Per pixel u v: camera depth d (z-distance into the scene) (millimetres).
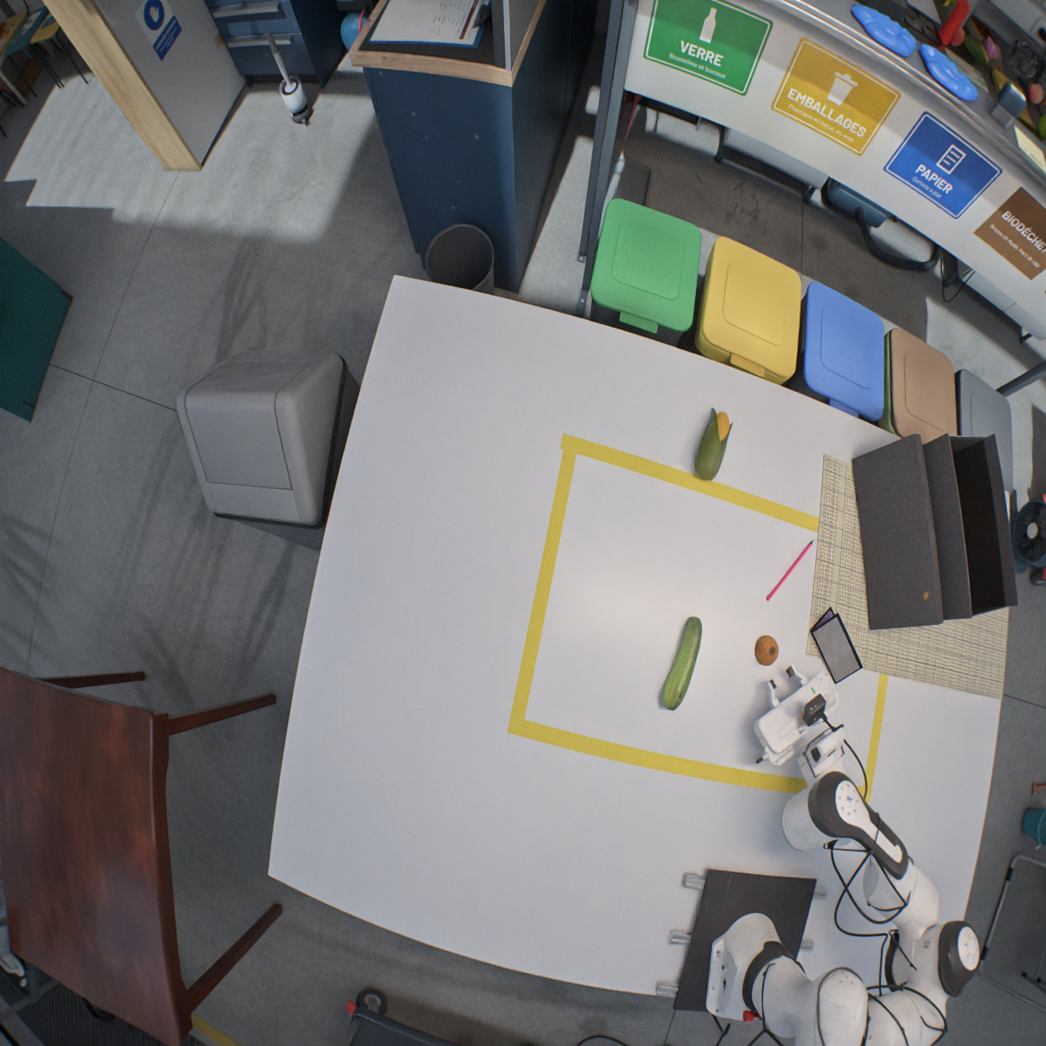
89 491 1751
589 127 2032
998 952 1461
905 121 791
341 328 1862
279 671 1663
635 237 1290
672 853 920
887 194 978
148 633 1667
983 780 930
